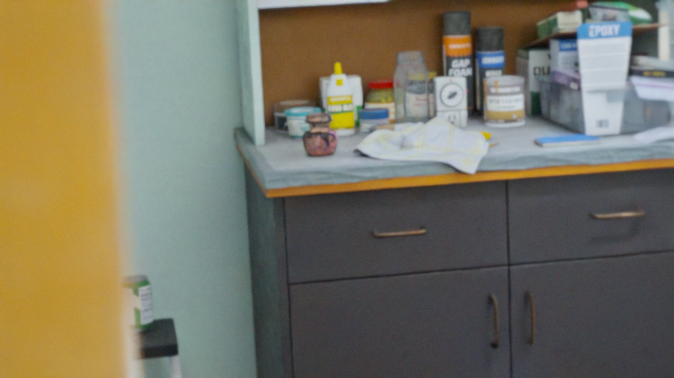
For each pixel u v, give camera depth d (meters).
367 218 2.656
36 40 0.286
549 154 2.661
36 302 0.295
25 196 0.291
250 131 2.995
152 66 3.119
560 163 2.668
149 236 3.188
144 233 3.185
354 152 2.720
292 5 2.859
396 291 2.692
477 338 2.737
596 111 2.798
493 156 2.645
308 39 3.145
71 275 0.296
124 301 0.300
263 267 2.905
